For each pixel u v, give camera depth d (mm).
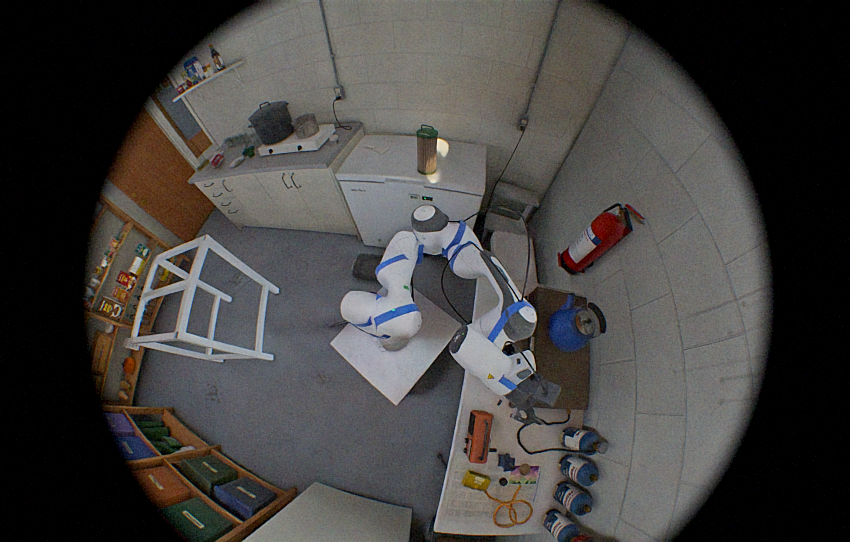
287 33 633
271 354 1538
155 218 1380
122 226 1009
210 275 1816
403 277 633
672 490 256
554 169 1399
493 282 496
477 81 945
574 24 467
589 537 372
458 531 583
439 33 699
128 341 1145
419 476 1244
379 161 1185
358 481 1209
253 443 1242
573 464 607
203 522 450
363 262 1872
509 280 493
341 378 1500
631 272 673
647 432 434
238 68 770
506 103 1038
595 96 790
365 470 1246
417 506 1150
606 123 768
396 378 874
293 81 971
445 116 1220
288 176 1254
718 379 257
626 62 481
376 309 582
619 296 733
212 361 1469
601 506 462
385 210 1420
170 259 1642
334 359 1552
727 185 236
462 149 1253
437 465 1279
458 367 1554
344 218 1667
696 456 240
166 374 1353
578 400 697
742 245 219
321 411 1397
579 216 1109
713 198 292
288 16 528
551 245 1476
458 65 870
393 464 1274
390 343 824
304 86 1021
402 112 1231
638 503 335
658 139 463
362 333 943
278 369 1496
